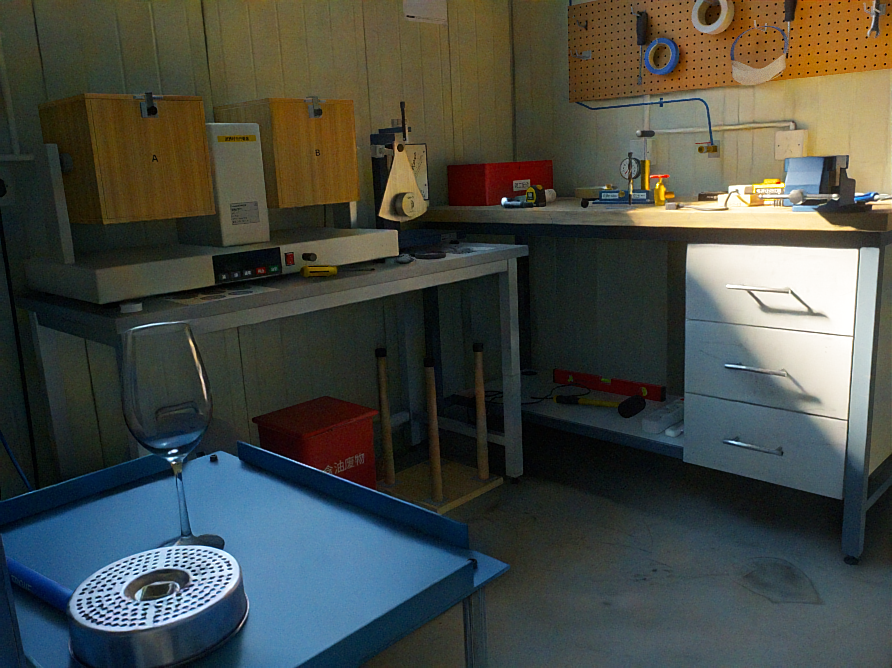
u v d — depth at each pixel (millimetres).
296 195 1916
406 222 2725
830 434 1872
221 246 1818
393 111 2624
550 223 2284
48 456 1950
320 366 2529
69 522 861
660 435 2355
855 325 1798
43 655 622
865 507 1876
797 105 2335
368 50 2519
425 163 2462
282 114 1861
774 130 2395
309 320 2476
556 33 2863
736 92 2452
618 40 2671
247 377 2337
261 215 1872
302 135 1908
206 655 611
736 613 1727
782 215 1820
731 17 2373
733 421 2039
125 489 944
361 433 2037
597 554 2012
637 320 2858
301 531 812
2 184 1751
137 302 1544
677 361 2777
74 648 612
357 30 2478
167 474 985
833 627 1659
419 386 2867
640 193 2362
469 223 2550
